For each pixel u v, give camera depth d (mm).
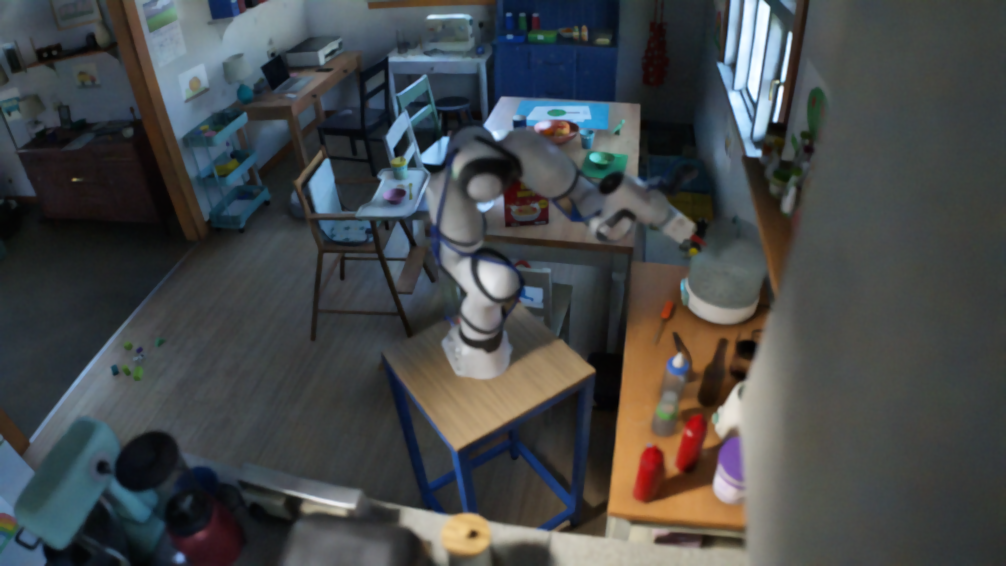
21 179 4650
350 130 4236
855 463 413
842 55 501
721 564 1194
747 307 1749
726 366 1666
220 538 1172
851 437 430
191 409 2778
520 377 1658
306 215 2692
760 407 739
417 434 2639
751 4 2593
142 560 1192
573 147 3118
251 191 4286
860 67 456
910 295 356
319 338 3155
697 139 4486
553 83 4536
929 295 328
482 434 1511
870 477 381
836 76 521
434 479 2450
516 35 4362
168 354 3096
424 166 3746
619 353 2973
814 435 519
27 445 2551
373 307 3336
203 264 3766
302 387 2882
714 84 3641
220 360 3048
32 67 3766
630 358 1714
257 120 4117
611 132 3168
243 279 3607
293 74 4485
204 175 3878
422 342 1784
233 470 1441
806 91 1610
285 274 3623
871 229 432
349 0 4758
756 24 2633
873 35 422
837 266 508
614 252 2432
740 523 1279
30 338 3247
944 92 309
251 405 2795
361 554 942
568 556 1242
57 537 972
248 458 2546
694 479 1384
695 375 1647
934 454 296
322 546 953
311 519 997
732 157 2885
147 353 3107
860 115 460
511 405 1582
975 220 276
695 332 1782
